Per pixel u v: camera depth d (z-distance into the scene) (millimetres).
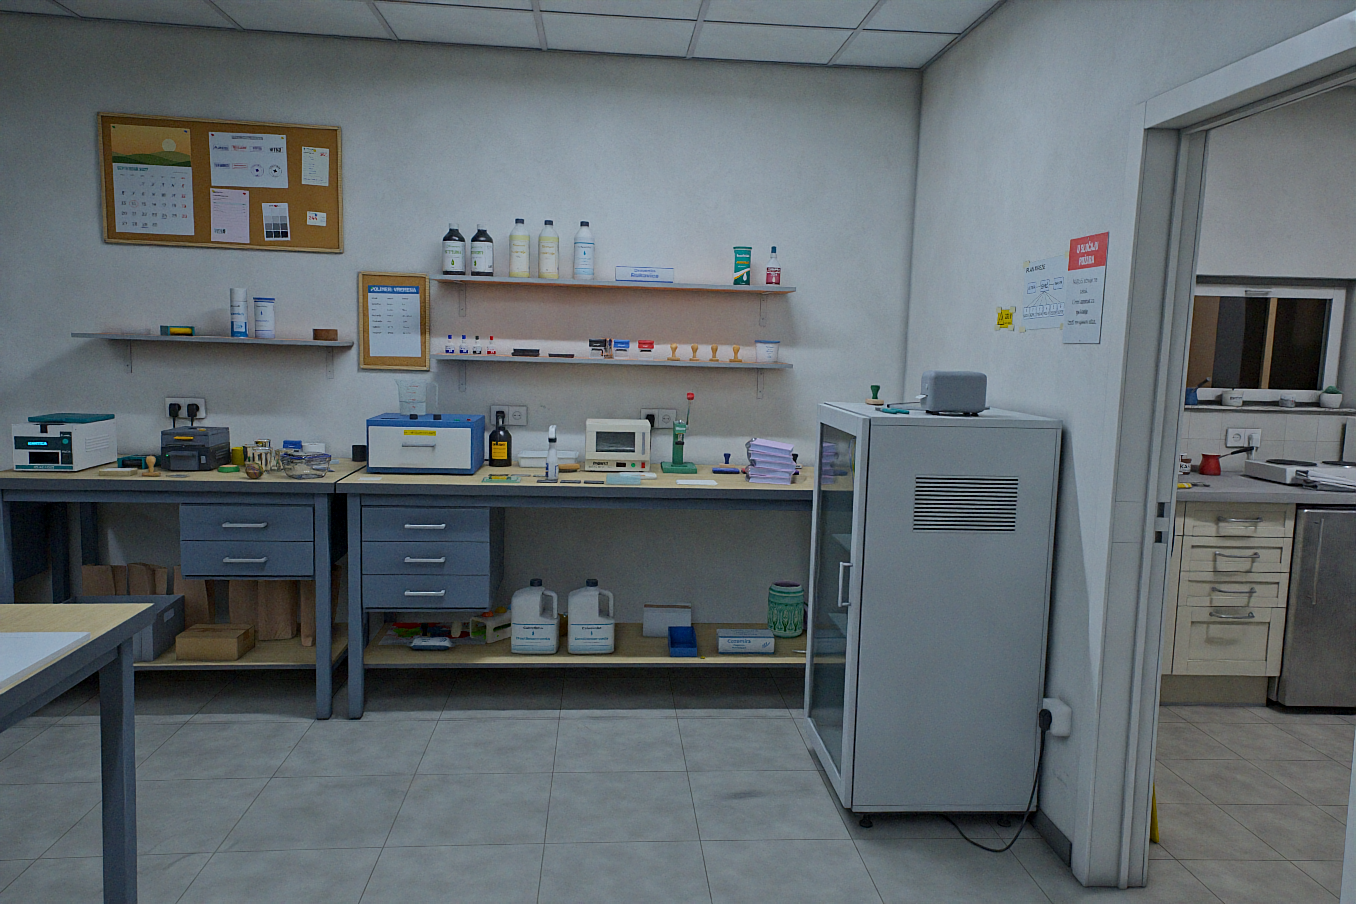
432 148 4057
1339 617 3953
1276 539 3937
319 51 3980
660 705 3852
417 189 4071
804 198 4205
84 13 3837
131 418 4085
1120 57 2586
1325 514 3898
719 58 4089
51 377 4041
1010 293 3228
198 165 3982
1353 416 4516
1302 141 4355
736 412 4289
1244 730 3815
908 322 4292
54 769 3205
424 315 4121
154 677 4033
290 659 3691
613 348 4141
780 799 3100
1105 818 2654
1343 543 3918
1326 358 4584
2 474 3482
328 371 4122
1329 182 4386
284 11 3692
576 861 2706
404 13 3653
